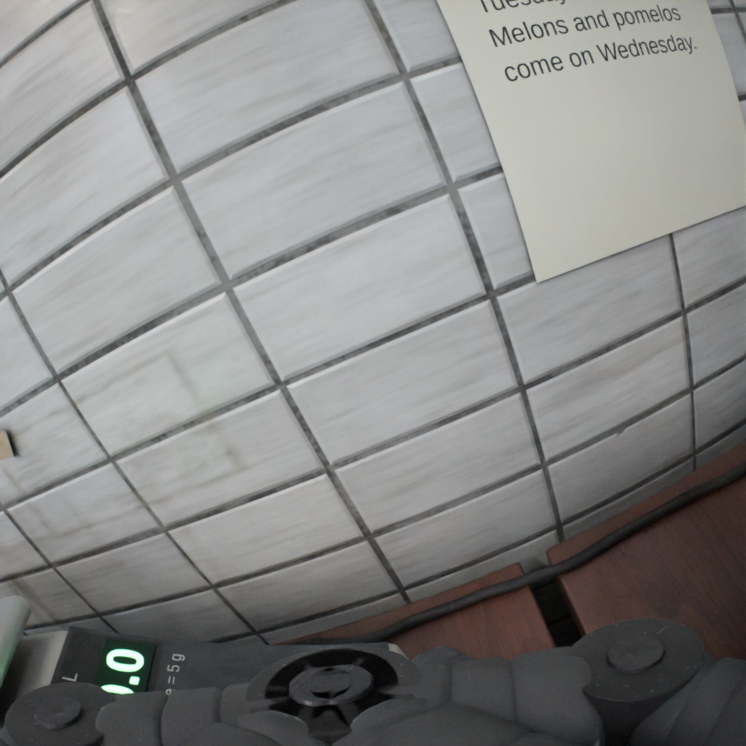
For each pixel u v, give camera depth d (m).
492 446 0.253
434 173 0.198
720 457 0.247
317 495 0.256
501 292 0.221
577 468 0.265
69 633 0.180
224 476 0.247
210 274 0.207
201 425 0.234
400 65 0.179
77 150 0.178
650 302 0.229
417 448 0.249
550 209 0.206
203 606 0.285
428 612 0.248
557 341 0.233
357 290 0.215
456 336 0.228
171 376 0.223
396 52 0.177
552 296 0.224
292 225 0.202
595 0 0.166
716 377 0.252
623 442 0.261
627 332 0.234
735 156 0.198
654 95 0.185
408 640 0.244
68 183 0.183
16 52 0.153
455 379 0.236
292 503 0.256
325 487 0.254
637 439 0.262
